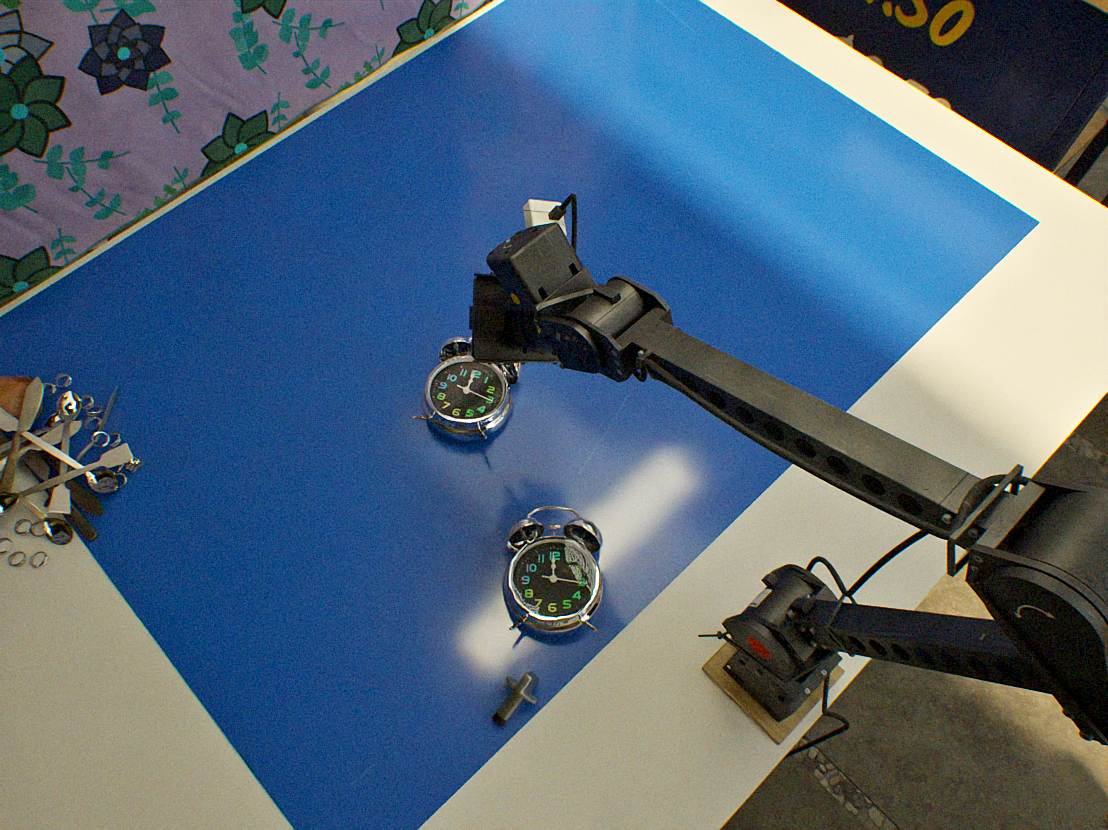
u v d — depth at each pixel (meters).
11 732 0.984
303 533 1.086
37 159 1.141
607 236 1.291
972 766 1.690
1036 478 0.528
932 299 1.236
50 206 1.197
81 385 1.184
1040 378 1.180
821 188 1.330
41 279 1.263
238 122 1.328
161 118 1.233
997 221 1.298
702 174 1.344
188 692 1.003
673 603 1.045
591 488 1.110
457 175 1.347
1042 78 1.565
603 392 1.173
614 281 0.746
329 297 1.246
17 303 1.249
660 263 1.268
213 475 1.122
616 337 0.725
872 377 1.180
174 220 1.311
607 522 1.089
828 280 1.252
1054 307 1.232
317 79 1.383
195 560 1.071
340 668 1.011
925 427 1.148
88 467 1.098
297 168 1.356
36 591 1.058
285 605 1.045
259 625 1.034
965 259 1.267
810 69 1.449
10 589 1.059
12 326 1.228
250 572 1.063
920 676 1.767
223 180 1.346
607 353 0.720
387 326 1.223
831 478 0.556
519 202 1.322
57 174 1.175
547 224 0.779
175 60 1.185
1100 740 0.512
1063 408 1.160
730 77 1.438
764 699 0.958
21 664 1.018
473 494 1.107
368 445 1.140
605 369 0.744
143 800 0.951
